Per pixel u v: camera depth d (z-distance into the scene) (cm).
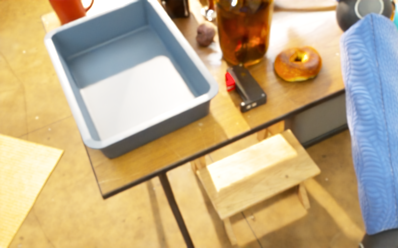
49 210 155.3
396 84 63.1
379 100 63.0
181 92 85.6
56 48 90.6
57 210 154.9
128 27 97.6
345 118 149.6
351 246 134.7
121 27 96.7
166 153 77.3
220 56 91.2
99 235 147.0
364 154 64.8
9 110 189.0
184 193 153.2
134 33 98.7
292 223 141.6
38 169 166.4
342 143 158.5
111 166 76.9
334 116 144.4
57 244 146.7
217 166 132.4
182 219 118.0
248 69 87.9
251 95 80.2
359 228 138.0
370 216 65.4
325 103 134.2
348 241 135.8
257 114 80.4
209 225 144.6
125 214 150.8
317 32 92.3
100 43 97.1
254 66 88.2
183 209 149.4
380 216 64.2
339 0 68.4
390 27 63.5
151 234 145.0
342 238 136.6
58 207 155.7
